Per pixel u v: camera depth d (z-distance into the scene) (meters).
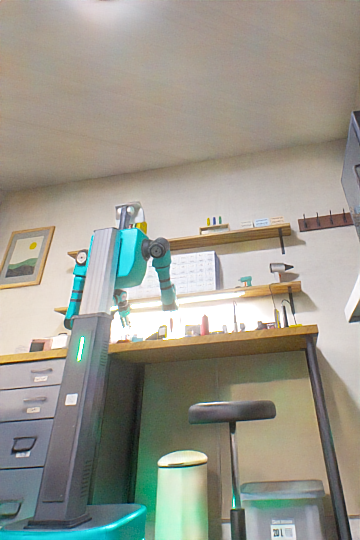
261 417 1.158
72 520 1.124
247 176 3.010
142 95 2.522
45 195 3.323
